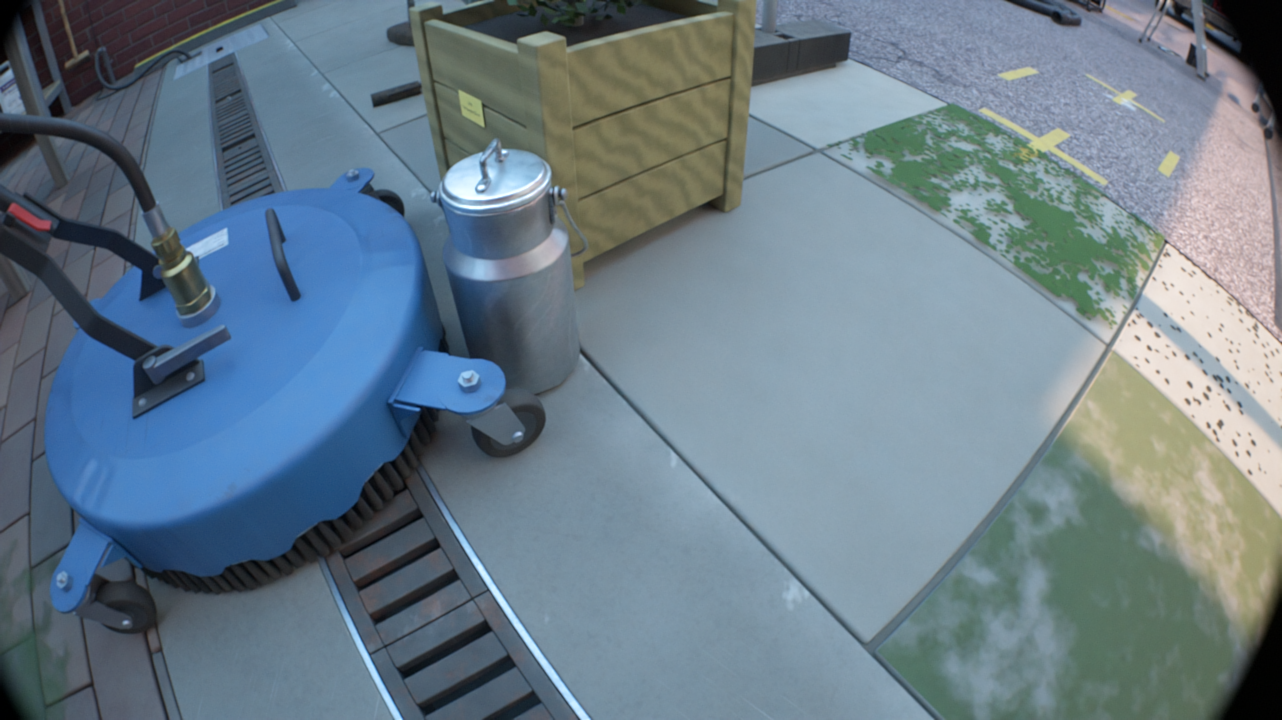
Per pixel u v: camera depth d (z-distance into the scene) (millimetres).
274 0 2494
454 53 674
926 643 451
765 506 559
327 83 1403
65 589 359
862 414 627
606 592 506
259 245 620
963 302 745
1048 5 2346
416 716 426
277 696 425
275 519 450
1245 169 1275
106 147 380
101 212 1074
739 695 438
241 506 419
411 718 424
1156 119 1414
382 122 1170
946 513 538
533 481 584
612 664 461
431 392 521
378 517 556
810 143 1040
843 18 1689
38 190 1298
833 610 485
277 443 443
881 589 492
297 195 708
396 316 540
